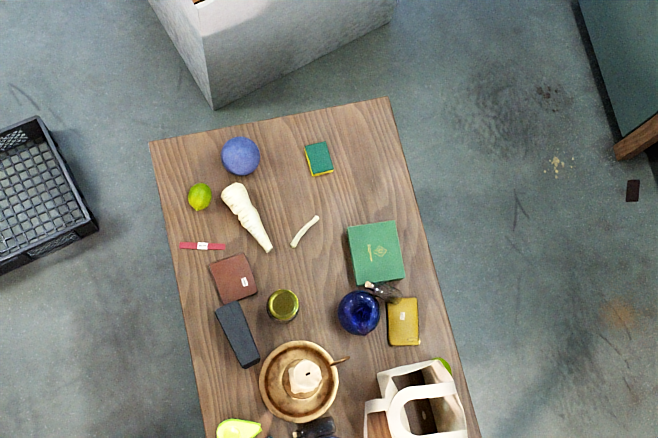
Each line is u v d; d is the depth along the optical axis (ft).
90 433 8.573
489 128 9.874
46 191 9.135
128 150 9.344
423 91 9.904
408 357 6.605
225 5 7.360
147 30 9.723
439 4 10.209
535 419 9.078
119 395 8.689
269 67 9.260
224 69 8.626
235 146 6.591
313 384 5.365
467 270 9.411
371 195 6.909
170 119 9.485
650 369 9.350
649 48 8.779
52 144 8.772
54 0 9.690
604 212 9.758
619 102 9.576
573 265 9.558
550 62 10.169
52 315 8.819
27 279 8.885
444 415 6.304
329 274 6.704
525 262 9.507
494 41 10.163
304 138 6.971
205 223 6.702
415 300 6.677
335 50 9.915
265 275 6.648
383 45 9.997
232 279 6.548
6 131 8.771
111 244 9.064
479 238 9.521
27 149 9.205
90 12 9.701
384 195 6.920
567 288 9.482
